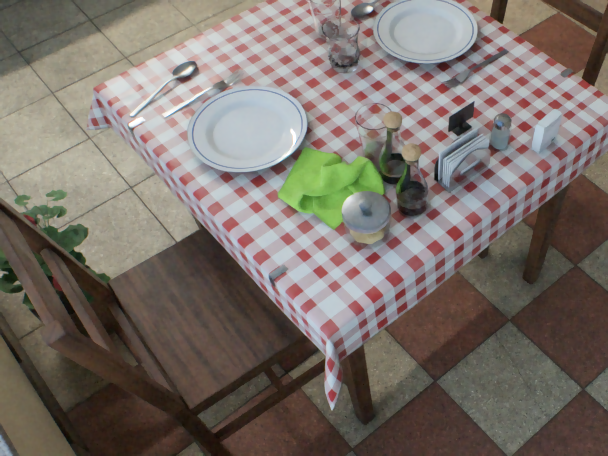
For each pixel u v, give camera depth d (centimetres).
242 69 144.6
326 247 121.0
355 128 136.6
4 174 220.7
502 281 205.8
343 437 178.3
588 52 263.1
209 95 140.1
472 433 180.1
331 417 181.0
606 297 204.1
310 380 168.1
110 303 149.2
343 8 156.6
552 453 178.0
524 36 266.7
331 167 125.3
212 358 140.8
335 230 123.0
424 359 191.1
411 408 183.2
